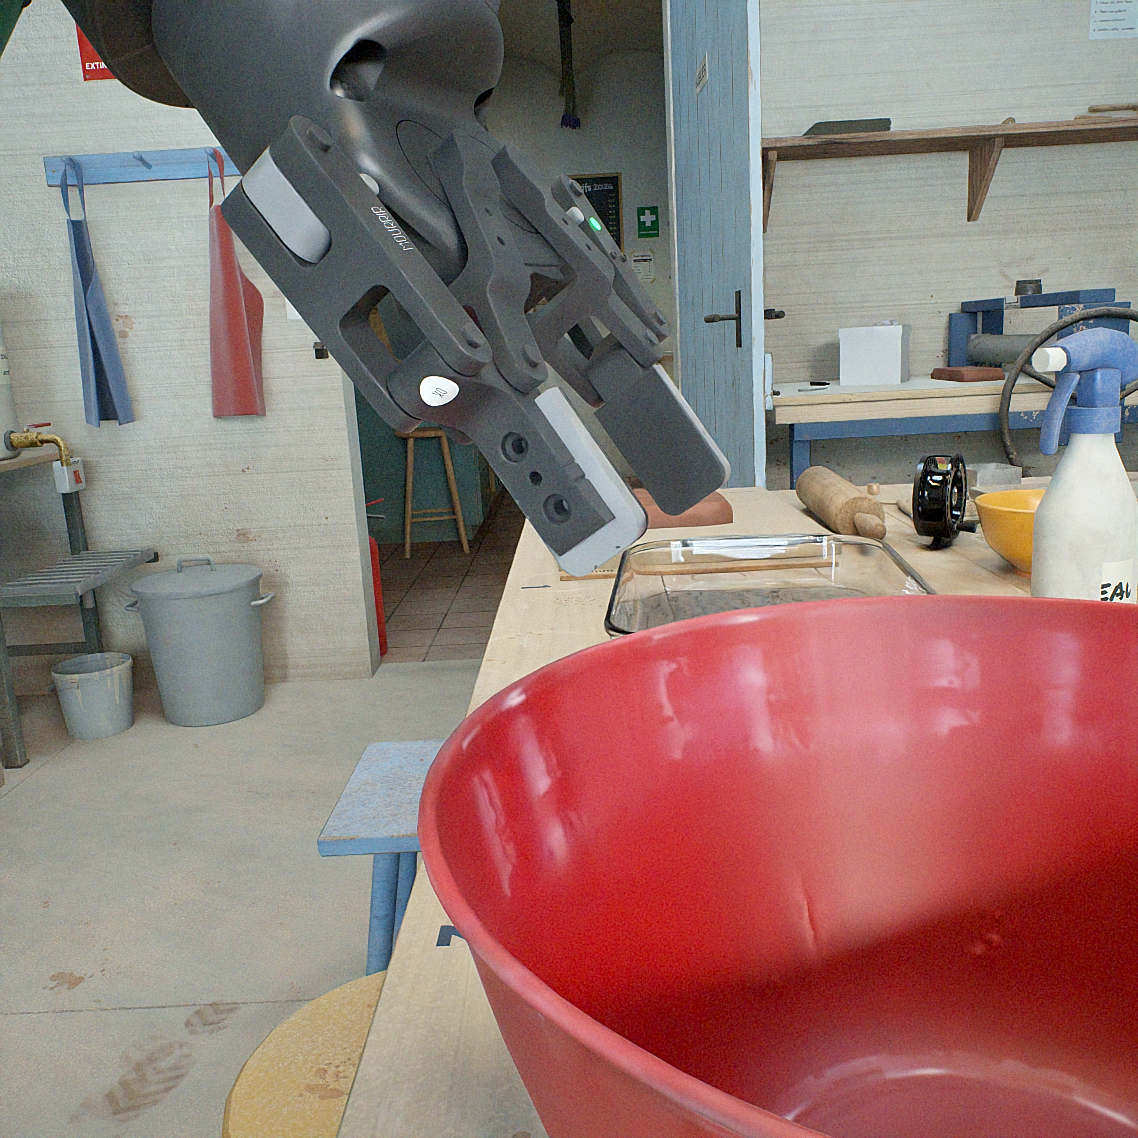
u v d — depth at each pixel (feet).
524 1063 0.623
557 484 0.713
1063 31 9.327
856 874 1.207
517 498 0.729
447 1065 1.213
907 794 1.220
